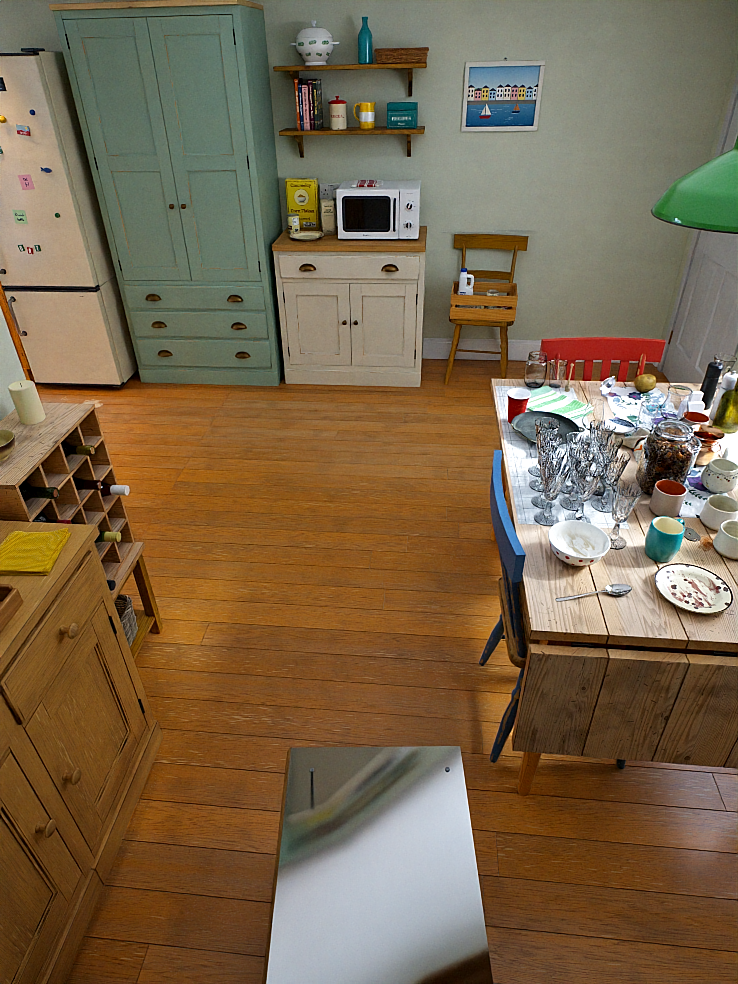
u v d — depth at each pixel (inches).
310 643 93.12
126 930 62.89
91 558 60.88
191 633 95.20
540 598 58.57
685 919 62.72
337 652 91.61
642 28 132.49
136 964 60.52
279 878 45.77
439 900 44.38
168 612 98.91
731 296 131.50
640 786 74.09
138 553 85.59
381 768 52.66
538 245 159.21
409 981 40.54
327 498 123.48
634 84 138.15
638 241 156.31
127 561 83.91
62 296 151.34
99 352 158.96
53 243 144.16
